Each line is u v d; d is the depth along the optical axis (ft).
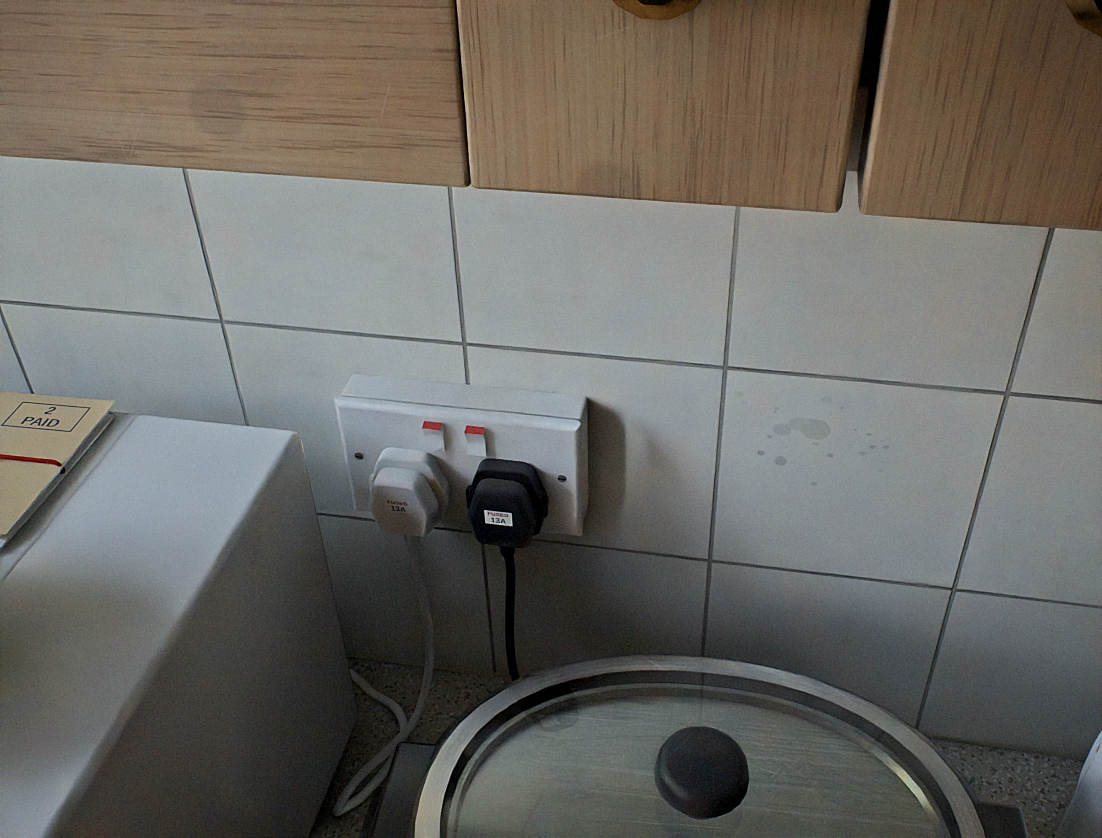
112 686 1.569
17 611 1.686
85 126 0.724
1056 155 0.617
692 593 2.384
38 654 1.618
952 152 0.627
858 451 2.076
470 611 2.555
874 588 2.277
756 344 1.977
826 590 2.305
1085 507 2.056
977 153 0.624
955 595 2.247
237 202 2.002
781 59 0.613
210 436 2.020
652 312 1.977
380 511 2.131
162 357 2.261
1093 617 2.213
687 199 0.674
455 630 2.605
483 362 2.115
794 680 1.947
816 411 2.040
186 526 1.830
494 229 1.936
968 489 2.081
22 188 2.073
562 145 0.668
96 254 2.134
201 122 0.706
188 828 1.745
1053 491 2.048
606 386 2.095
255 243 2.049
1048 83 0.594
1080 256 1.765
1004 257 1.790
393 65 0.659
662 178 0.669
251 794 1.972
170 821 1.685
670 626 2.459
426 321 2.083
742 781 1.604
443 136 0.680
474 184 0.696
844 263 1.850
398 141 0.688
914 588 2.256
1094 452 1.980
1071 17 0.573
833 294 1.888
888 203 0.652
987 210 0.643
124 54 0.687
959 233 1.780
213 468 1.948
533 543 2.383
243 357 2.221
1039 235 1.757
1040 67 0.590
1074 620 2.227
